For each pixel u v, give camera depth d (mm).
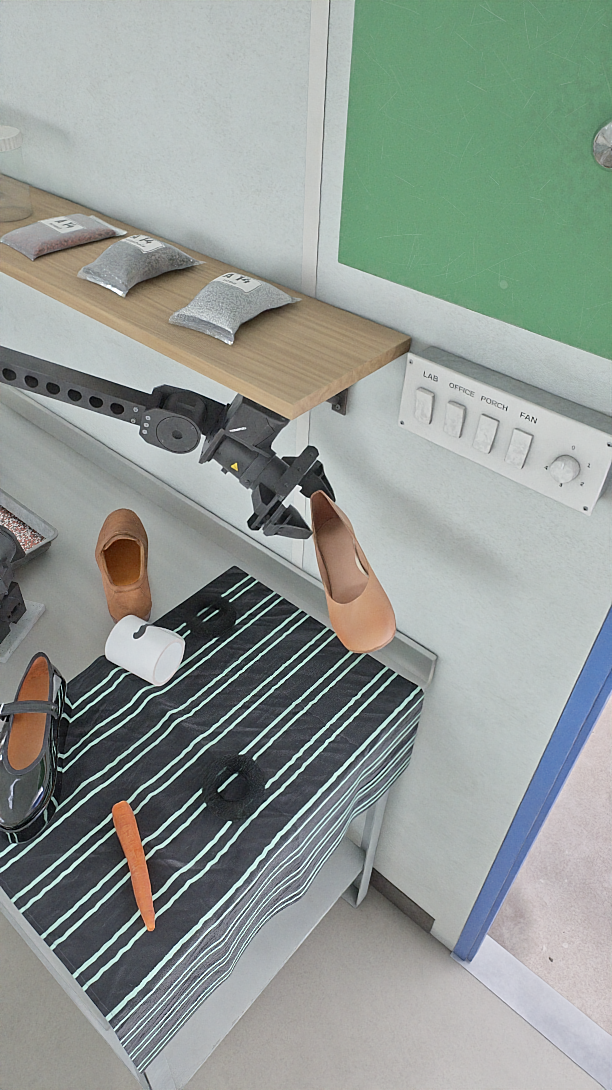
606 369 758
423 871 1561
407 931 1688
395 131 632
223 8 850
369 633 846
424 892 1606
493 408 818
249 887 961
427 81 593
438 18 564
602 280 578
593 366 766
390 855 1627
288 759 1087
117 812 988
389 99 622
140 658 1134
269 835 997
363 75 627
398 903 1712
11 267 1016
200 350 850
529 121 557
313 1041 1522
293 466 956
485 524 970
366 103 637
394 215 673
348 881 1571
